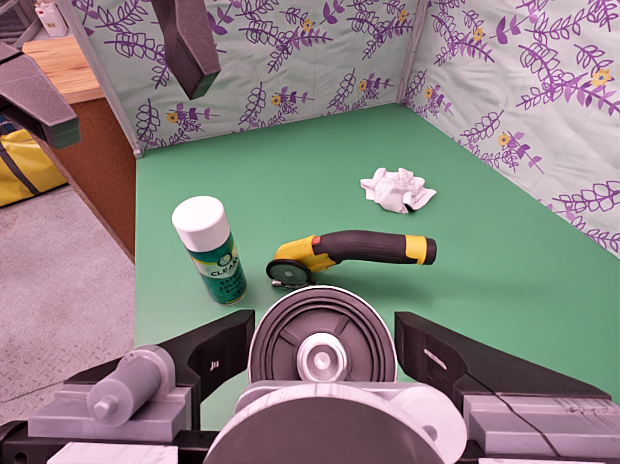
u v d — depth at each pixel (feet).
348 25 2.429
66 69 2.898
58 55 3.181
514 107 2.063
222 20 2.078
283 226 1.901
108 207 3.418
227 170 2.313
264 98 2.593
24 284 4.328
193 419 0.285
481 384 0.283
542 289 1.590
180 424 0.259
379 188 2.002
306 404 0.175
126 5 1.836
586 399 0.262
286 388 0.197
